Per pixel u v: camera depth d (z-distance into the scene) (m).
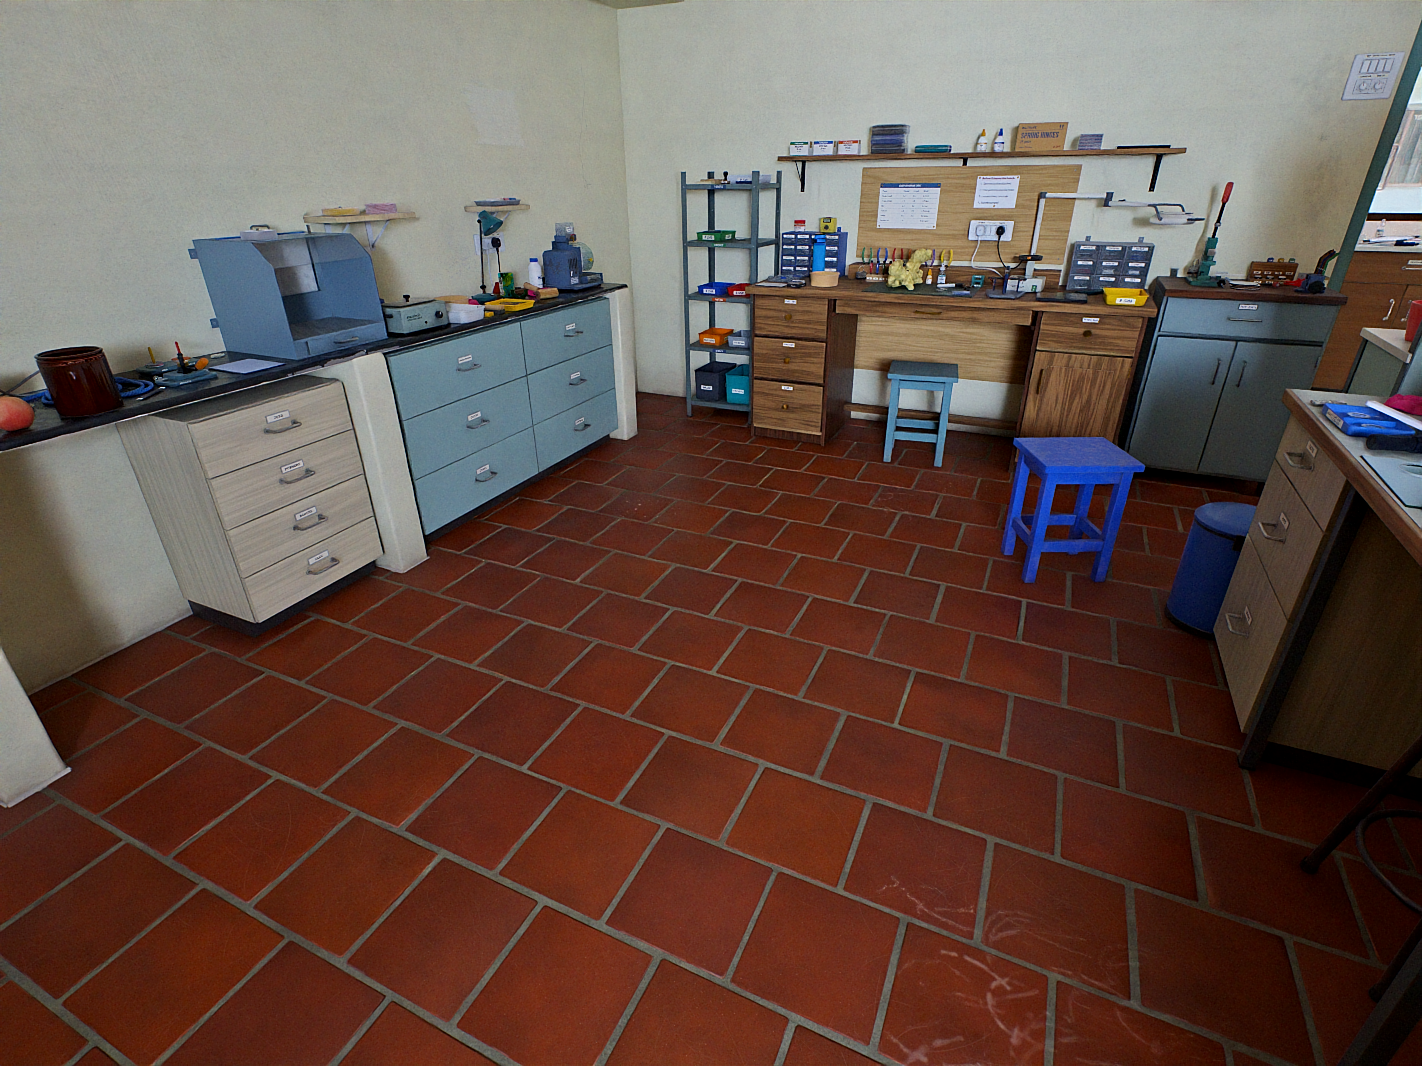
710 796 1.678
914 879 1.475
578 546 2.814
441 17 2.881
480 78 3.117
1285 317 2.854
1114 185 3.264
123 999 1.277
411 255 2.956
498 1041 1.208
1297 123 2.926
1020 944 1.349
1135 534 2.854
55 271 1.924
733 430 4.062
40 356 1.689
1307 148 2.943
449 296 3.012
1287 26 2.826
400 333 2.584
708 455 3.706
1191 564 2.202
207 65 2.162
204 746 1.847
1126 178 3.236
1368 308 4.168
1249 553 1.942
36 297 1.898
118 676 2.108
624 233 4.331
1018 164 3.388
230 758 1.805
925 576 2.576
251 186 2.339
